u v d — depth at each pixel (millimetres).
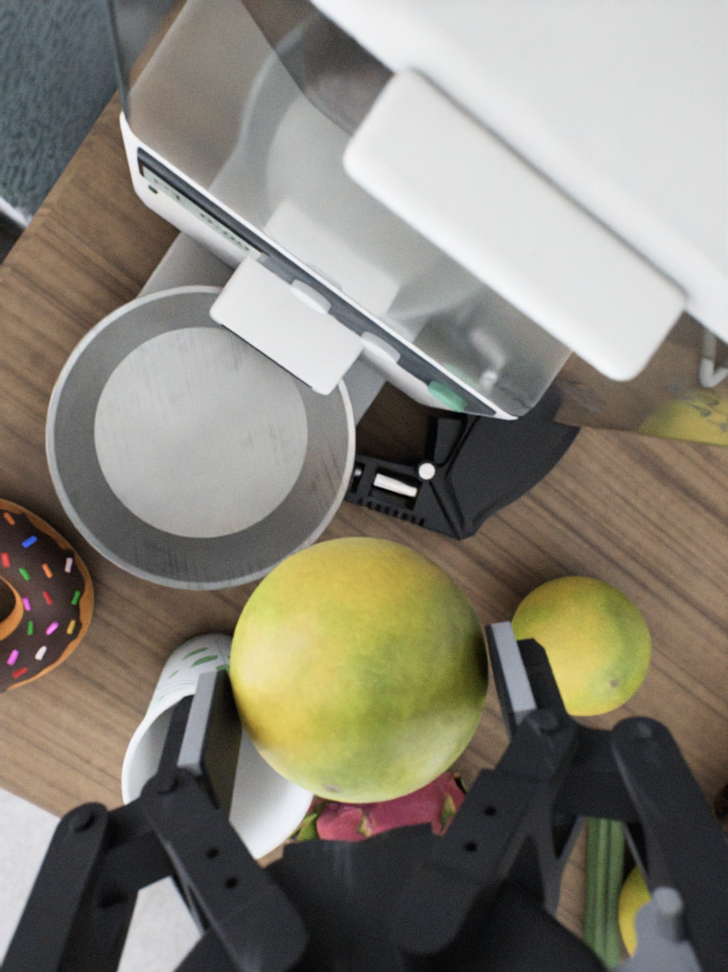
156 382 441
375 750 219
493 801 177
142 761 399
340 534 482
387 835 184
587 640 444
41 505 452
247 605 246
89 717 470
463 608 237
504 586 504
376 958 160
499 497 463
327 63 263
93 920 203
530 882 186
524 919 160
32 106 723
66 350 445
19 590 419
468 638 232
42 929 179
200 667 402
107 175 438
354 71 263
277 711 223
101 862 195
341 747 219
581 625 446
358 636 219
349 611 222
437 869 164
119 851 201
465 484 457
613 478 507
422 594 229
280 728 224
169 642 473
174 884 209
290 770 231
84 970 181
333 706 217
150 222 444
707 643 531
